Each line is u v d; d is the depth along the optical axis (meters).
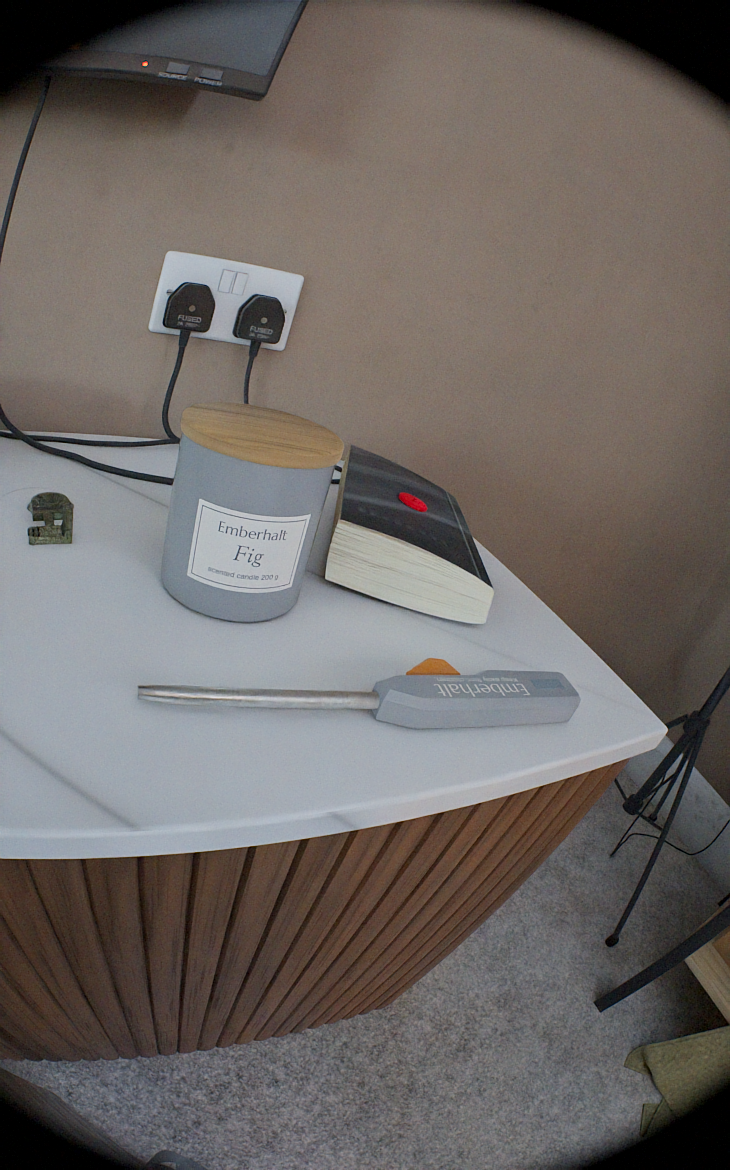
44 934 0.204
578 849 1.124
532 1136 0.503
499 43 0.372
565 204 0.537
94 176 0.357
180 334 0.471
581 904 0.980
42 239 0.374
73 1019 0.295
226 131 0.377
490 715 0.269
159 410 0.529
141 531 0.352
